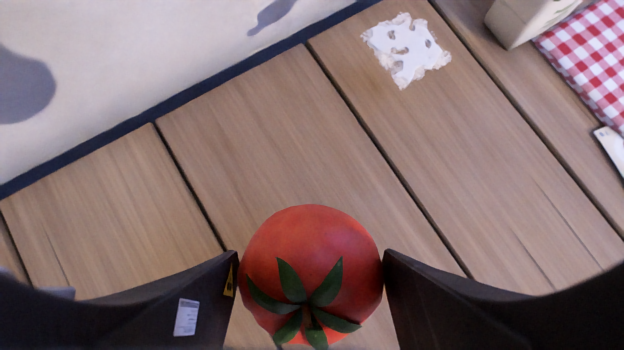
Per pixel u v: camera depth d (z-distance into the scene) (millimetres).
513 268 343
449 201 358
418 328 101
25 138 323
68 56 275
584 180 368
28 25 238
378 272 129
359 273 122
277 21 378
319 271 118
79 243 336
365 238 130
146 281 329
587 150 376
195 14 308
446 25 410
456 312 76
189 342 90
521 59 401
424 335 96
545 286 340
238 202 350
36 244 334
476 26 410
